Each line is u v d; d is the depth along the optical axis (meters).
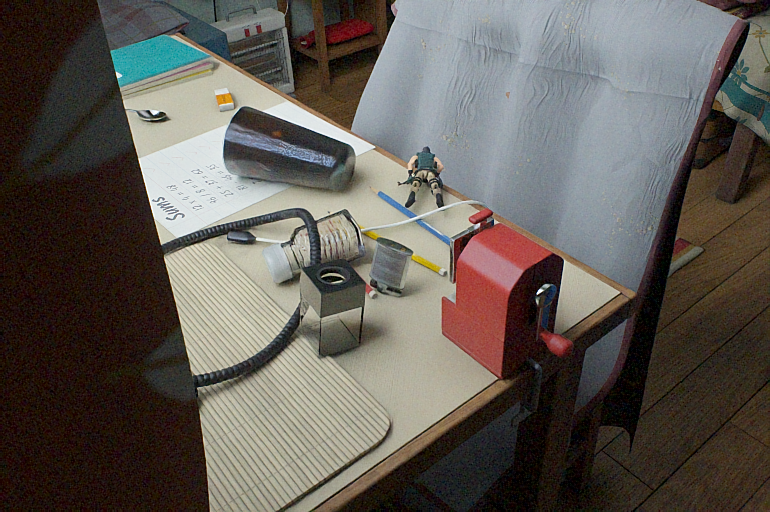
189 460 0.184
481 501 0.826
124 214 0.139
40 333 0.128
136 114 1.029
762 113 1.879
